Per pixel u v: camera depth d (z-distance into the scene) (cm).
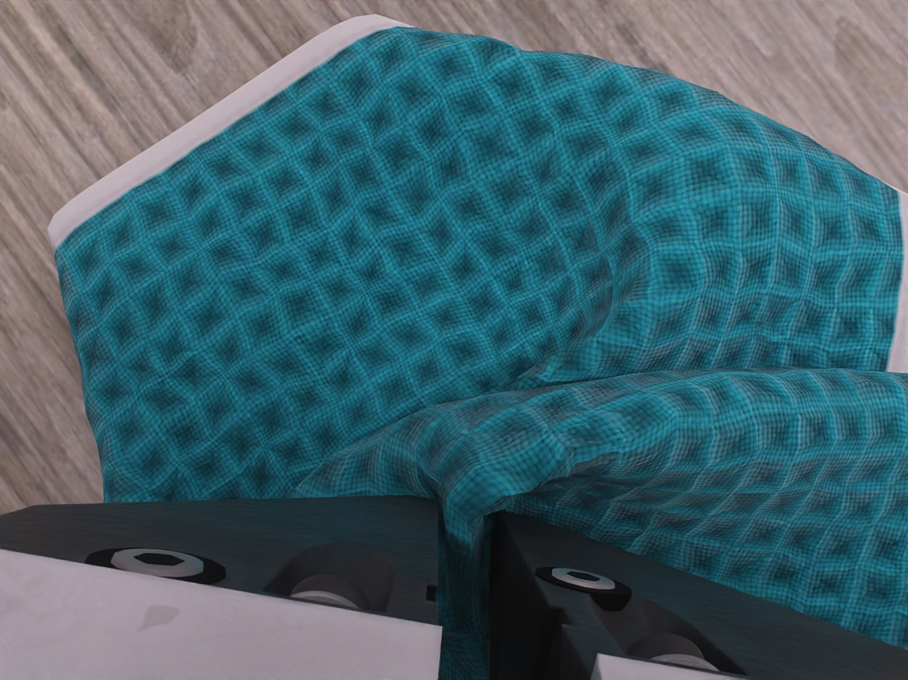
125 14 15.0
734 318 12.4
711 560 12.4
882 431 11.5
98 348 13.9
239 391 13.8
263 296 14.0
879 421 11.4
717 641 5.4
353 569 6.2
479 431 10.0
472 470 9.3
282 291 14.0
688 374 10.8
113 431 13.8
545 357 13.5
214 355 13.8
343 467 11.5
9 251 15.4
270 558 5.5
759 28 13.5
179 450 13.7
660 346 12.0
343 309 14.0
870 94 13.3
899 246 12.9
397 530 7.6
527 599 6.7
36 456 15.4
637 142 12.5
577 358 11.8
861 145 13.3
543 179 13.2
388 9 14.3
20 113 15.3
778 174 12.3
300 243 14.1
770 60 13.5
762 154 12.3
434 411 10.8
